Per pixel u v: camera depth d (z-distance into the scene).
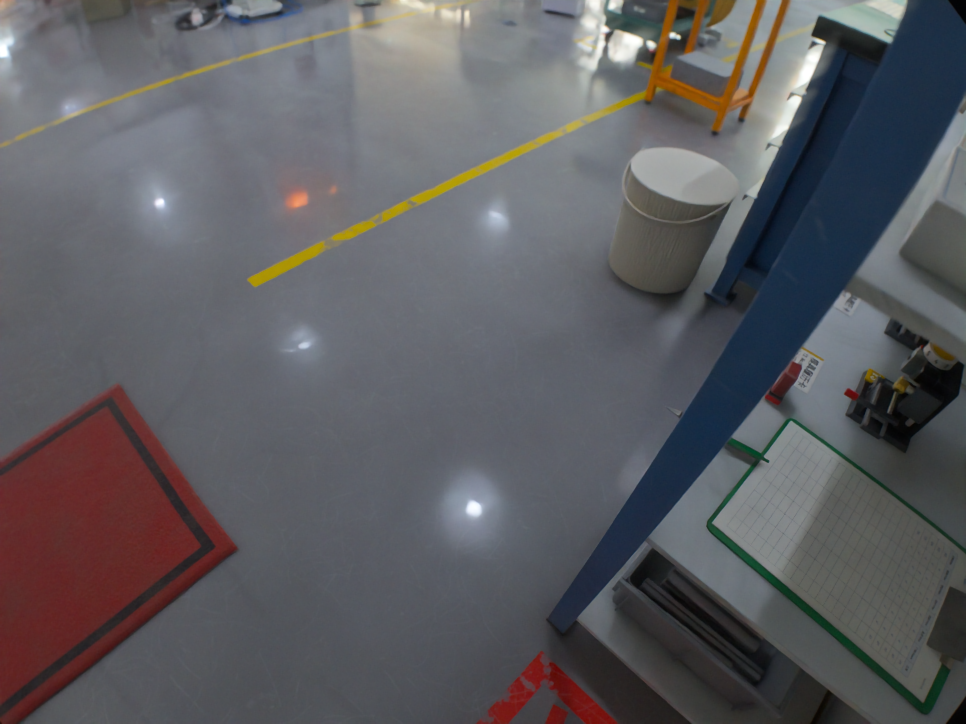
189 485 1.082
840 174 0.237
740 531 0.554
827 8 4.738
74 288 1.479
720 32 3.347
